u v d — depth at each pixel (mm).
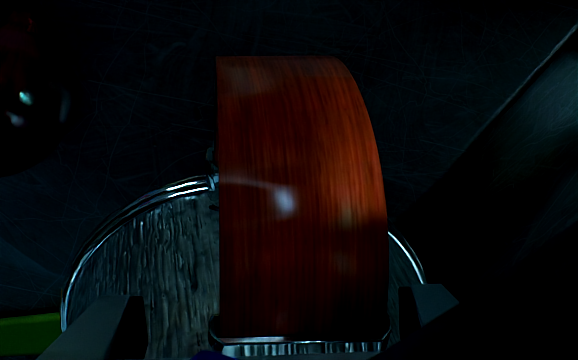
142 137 509
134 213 313
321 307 206
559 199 477
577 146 499
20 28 472
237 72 227
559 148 513
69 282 319
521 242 477
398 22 507
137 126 507
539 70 517
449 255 528
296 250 203
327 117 214
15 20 475
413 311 216
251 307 204
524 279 74
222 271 202
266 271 203
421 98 515
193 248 279
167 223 299
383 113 515
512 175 534
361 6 504
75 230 515
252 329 207
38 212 512
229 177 204
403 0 505
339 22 505
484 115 519
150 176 513
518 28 512
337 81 224
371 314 207
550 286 72
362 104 217
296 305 205
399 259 303
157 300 259
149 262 280
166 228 296
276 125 211
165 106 506
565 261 73
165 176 513
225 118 212
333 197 204
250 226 202
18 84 447
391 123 516
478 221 528
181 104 507
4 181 508
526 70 516
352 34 507
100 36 498
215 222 291
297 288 204
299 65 231
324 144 209
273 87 221
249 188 204
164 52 501
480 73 515
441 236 551
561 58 588
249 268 202
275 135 210
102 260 303
